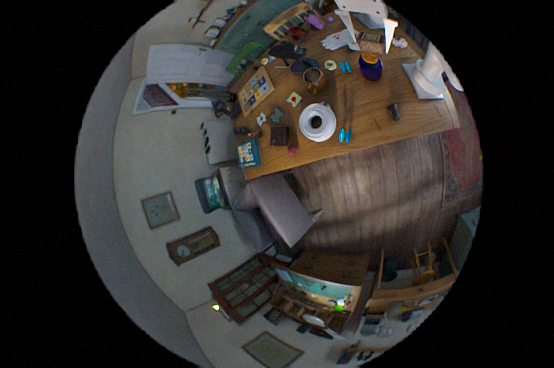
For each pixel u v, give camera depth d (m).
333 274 0.978
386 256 0.877
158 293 0.443
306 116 0.485
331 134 0.464
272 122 0.682
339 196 1.241
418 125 0.207
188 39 0.545
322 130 0.455
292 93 0.538
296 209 1.155
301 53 0.298
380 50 0.078
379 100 0.297
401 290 0.277
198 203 1.481
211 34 0.602
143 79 0.578
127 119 0.580
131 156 0.733
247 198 1.164
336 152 0.492
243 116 0.847
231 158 1.883
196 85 3.057
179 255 1.006
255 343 0.359
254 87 0.695
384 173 0.862
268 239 1.424
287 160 0.680
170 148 1.239
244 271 1.555
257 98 0.695
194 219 1.386
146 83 0.705
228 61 1.429
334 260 1.196
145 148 0.921
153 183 1.008
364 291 0.777
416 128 0.218
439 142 0.332
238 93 0.812
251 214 1.425
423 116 0.173
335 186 1.251
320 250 1.566
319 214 1.337
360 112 0.371
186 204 1.343
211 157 1.627
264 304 1.032
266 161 0.792
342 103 0.408
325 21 0.216
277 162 0.732
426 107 0.144
